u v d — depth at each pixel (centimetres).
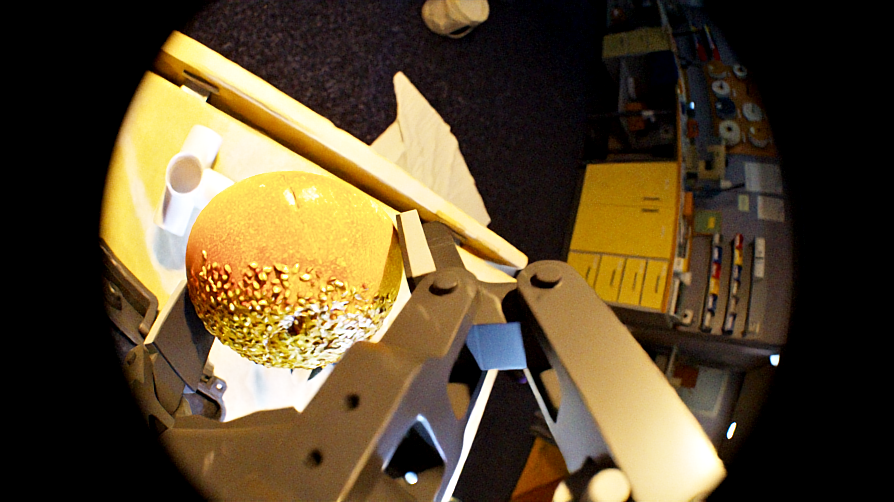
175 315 7.5
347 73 117.1
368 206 8.6
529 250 217.4
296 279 7.2
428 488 5.0
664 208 198.3
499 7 178.7
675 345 307.7
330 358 9.5
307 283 7.4
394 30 129.0
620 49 268.3
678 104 207.9
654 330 250.7
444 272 6.4
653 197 206.6
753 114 197.5
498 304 6.3
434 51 146.6
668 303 179.4
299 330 8.1
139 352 5.6
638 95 278.4
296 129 34.2
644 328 257.7
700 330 199.8
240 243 6.6
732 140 209.6
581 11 272.4
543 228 228.2
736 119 215.9
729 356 275.5
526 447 250.2
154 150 21.3
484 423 201.6
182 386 6.9
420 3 136.4
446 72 153.5
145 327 18.0
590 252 229.6
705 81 250.7
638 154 289.7
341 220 7.8
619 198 225.4
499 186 189.5
